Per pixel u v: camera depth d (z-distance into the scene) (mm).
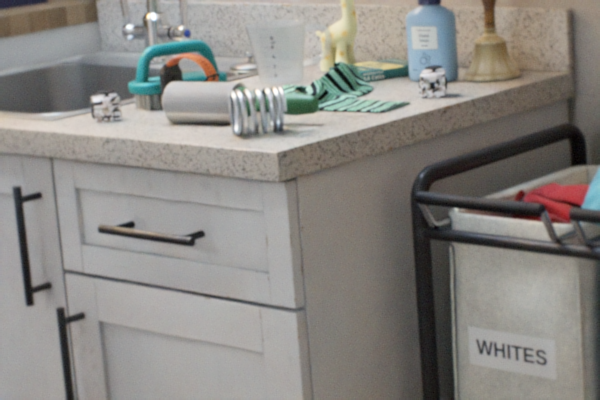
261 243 2172
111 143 2267
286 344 2169
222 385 2275
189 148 2172
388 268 2268
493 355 2218
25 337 2532
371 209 2232
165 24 2905
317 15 2805
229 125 2283
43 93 2990
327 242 2175
